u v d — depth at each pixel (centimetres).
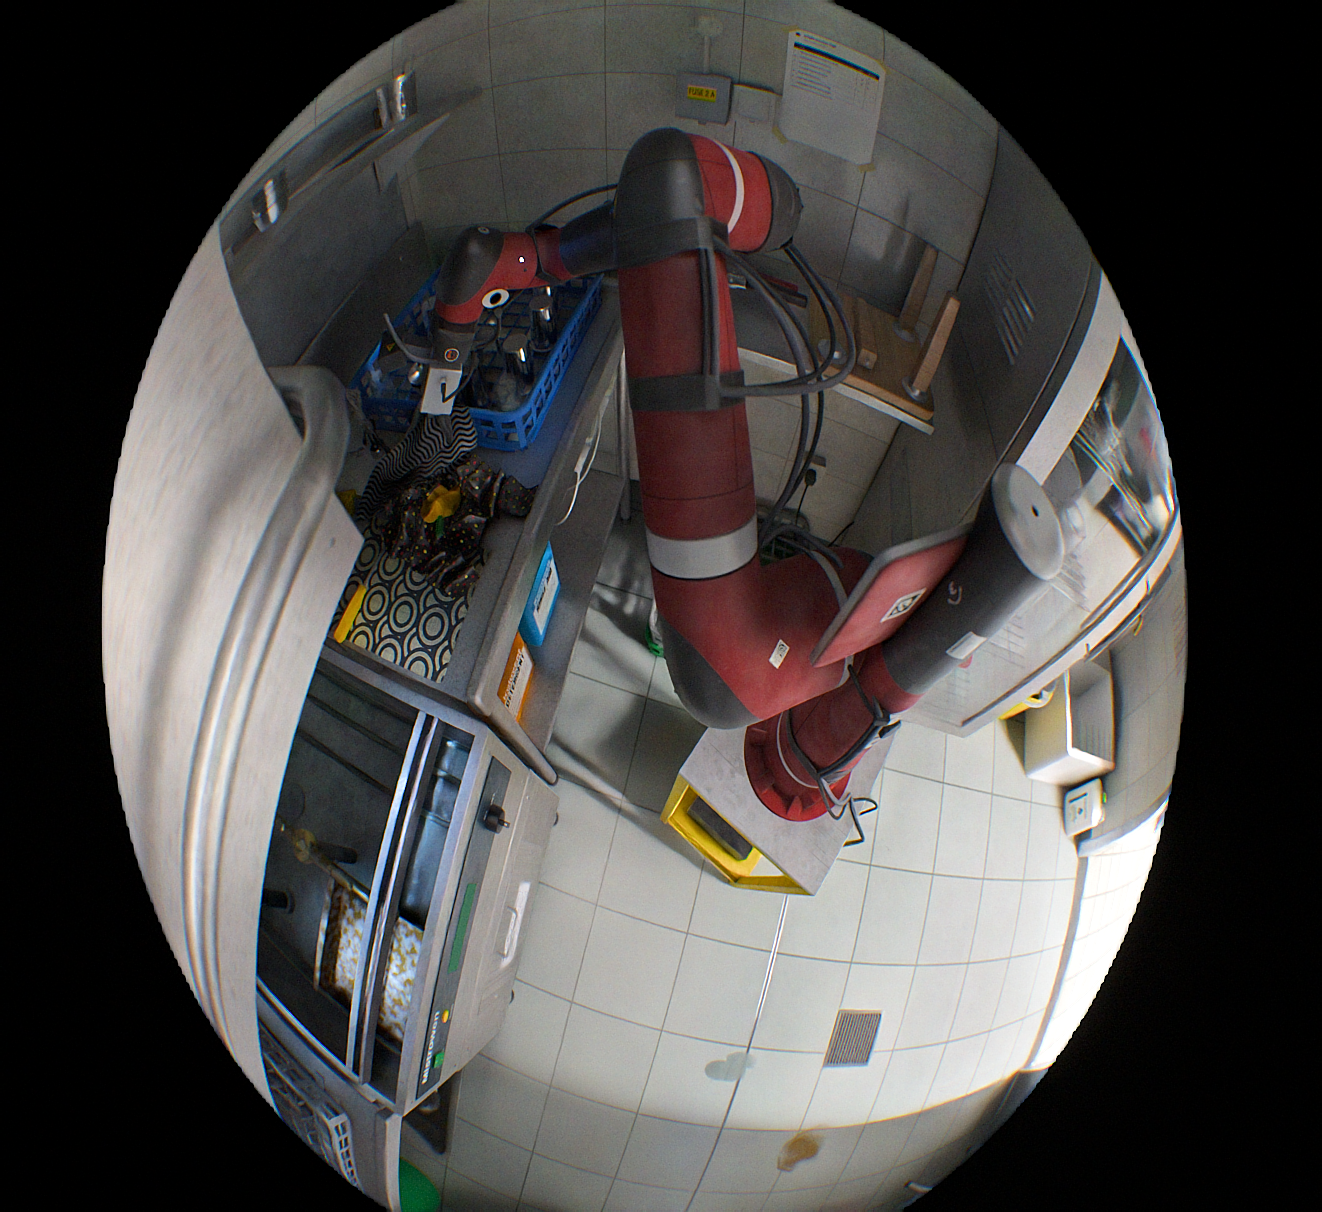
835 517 160.6
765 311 91.3
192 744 15.4
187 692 15.0
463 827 65.0
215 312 11.0
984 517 26.4
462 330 60.8
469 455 85.0
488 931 84.7
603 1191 94.6
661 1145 104.3
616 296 107.2
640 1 42.3
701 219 27.8
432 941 57.7
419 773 64.9
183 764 14.4
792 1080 112.9
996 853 137.3
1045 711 141.1
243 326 13.8
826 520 163.5
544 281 63.6
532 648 140.6
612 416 156.0
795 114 61.0
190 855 10.7
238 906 18.4
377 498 83.5
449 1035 66.0
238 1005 14.9
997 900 130.0
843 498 151.9
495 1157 97.6
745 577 42.3
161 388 8.5
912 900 134.3
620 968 129.4
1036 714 147.8
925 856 139.7
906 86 40.7
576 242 54.4
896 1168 85.3
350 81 36.0
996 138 34.0
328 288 76.6
